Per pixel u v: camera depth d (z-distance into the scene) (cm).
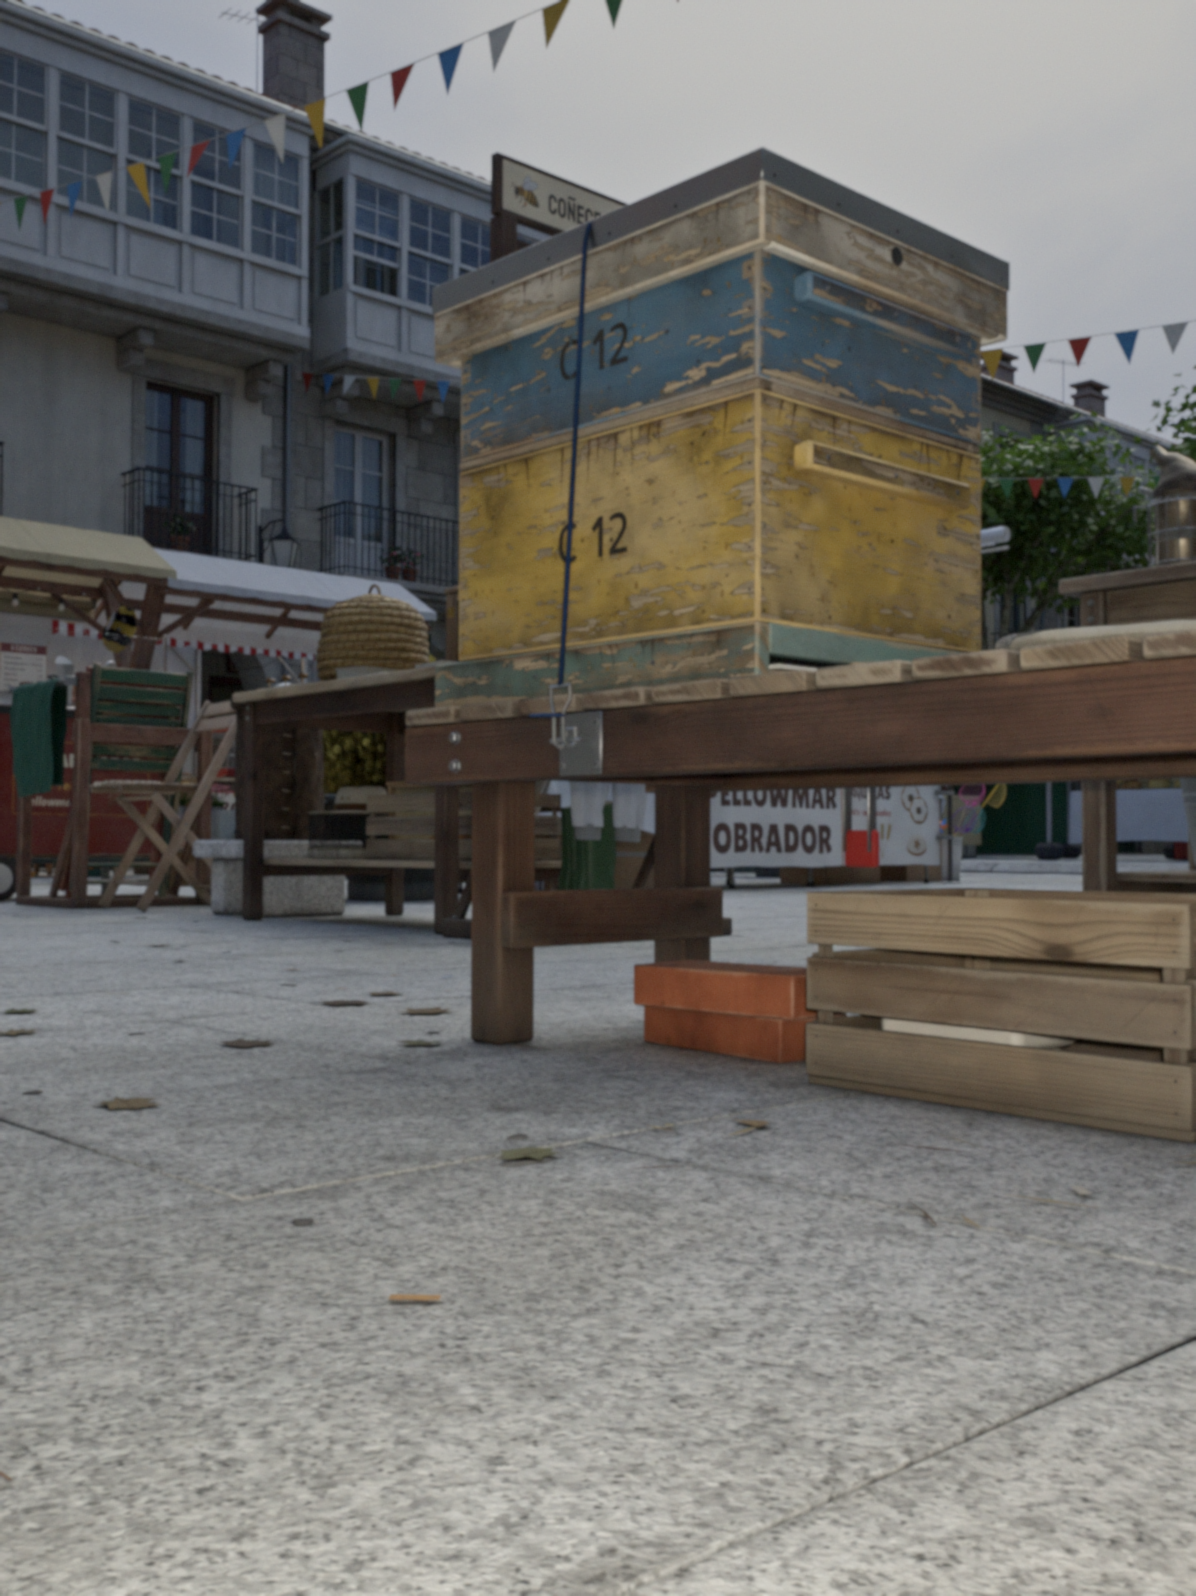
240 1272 90.2
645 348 174.1
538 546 186.7
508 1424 66.8
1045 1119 141.1
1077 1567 54.0
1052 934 140.8
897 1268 91.7
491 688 192.6
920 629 180.0
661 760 165.6
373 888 680.1
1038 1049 141.6
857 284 170.9
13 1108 145.8
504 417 192.4
